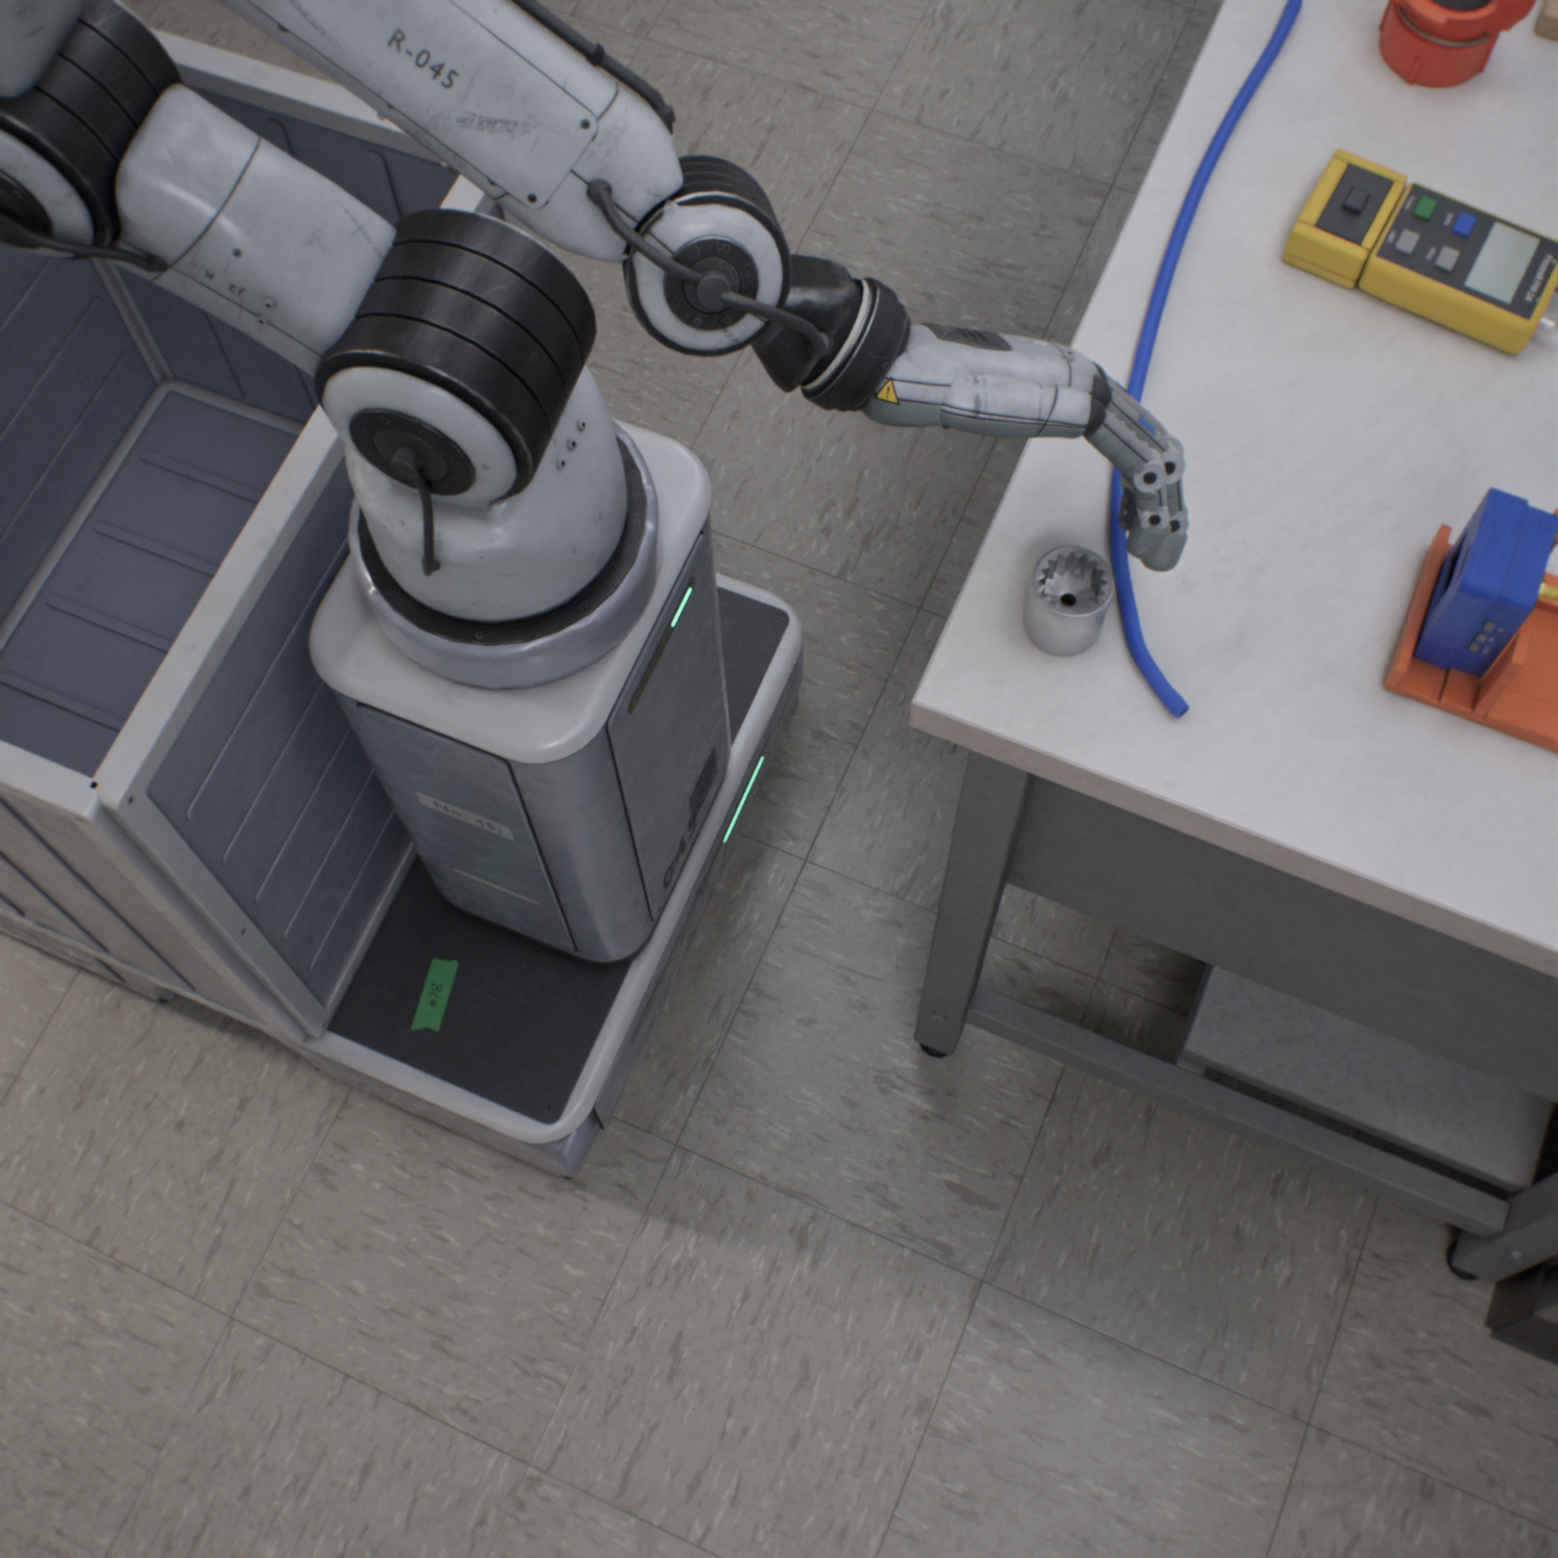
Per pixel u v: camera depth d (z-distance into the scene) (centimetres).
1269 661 100.2
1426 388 107.2
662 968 158.7
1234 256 111.5
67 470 168.8
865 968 173.2
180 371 176.3
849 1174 165.4
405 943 156.3
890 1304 160.7
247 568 113.8
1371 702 99.0
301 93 129.6
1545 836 95.6
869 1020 171.2
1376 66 117.4
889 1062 169.5
